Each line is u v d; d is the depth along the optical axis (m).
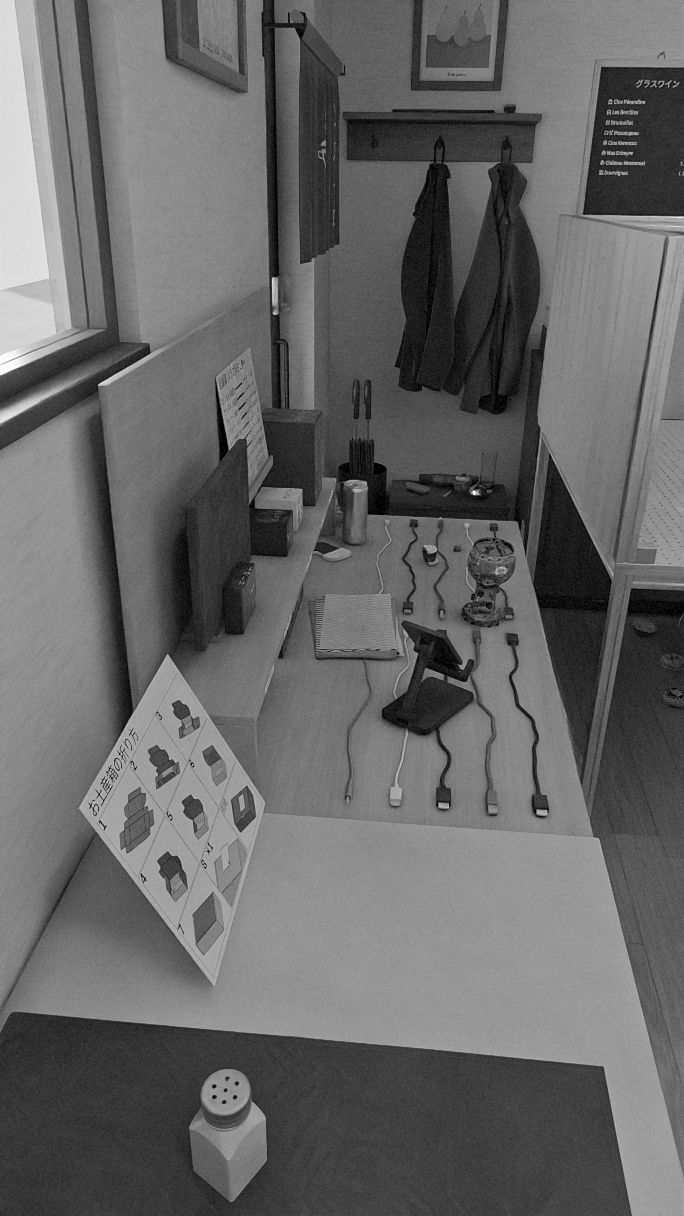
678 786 2.486
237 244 1.754
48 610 0.942
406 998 0.888
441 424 3.609
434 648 1.339
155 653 1.192
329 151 2.478
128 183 1.114
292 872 1.048
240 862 1.011
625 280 1.791
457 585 1.857
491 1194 0.716
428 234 3.154
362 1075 0.810
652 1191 0.721
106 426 0.977
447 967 0.924
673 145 3.082
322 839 1.101
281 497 1.720
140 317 1.189
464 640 1.633
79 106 1.039
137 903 0.999
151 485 1.132
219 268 1.616
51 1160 0.735
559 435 2.494
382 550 2.021
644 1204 0.712
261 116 1.919
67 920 0.975
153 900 0.832
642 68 2.990
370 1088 0.798
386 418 3.620
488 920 0.984
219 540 1.269
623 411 1.776
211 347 1.407
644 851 2.240
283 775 1.252
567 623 3.405
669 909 2.060
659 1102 0.791
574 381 2.331
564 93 3.057
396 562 1.965
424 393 3.560
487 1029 0.857
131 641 1.098
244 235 1.814
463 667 1.541
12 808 0.882
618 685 2.987
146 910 0.990
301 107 2.011
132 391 1.038
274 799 1.203
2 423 0.793
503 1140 0.757
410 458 3.685
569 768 1.278
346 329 3.478
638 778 2.516
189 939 0.861
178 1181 0.721
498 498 3.506
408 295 3.187
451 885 1.033
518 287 3.279
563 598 3.502
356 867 1.057
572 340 2.377
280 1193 0.714
